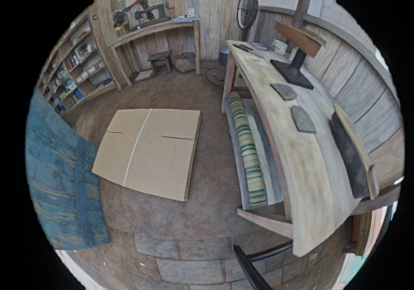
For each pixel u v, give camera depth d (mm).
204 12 737
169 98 1072
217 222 650
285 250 391
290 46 468
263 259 379
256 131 734
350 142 153
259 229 629
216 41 1168
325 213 139
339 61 209
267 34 676
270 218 279
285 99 245
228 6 658
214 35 1077
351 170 155
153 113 854
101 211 558
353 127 160
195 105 1035
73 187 350
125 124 803
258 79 284
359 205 161
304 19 225
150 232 581
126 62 1096
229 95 778
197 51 967
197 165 803
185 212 667
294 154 190
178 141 757
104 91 1171
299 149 195
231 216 669
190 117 844
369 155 165
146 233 573
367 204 117
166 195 609
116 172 634
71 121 965
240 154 662
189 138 768
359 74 127
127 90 1162
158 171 665
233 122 754
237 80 1185
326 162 185
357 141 137
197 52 978
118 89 1128
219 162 819
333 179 168
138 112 858
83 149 551
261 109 326
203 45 1212
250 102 847
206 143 876
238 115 678
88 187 517
